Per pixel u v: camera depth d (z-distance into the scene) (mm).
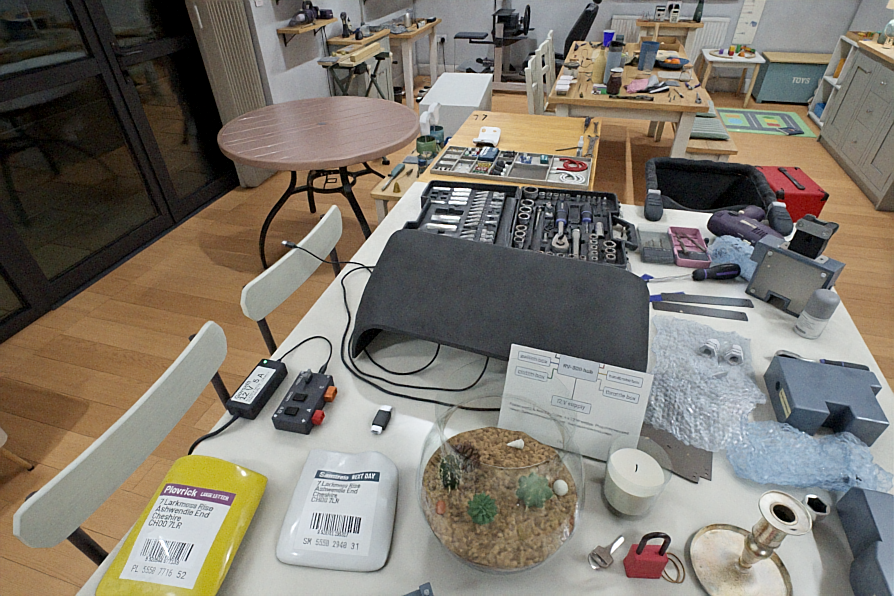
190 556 601
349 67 3655
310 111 2778
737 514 671
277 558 635
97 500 717
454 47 6121
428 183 1447
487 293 794
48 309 2538
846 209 3274
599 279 757
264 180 3762
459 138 1891
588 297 753
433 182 1467
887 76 3371
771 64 4953
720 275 1092
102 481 718
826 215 3213
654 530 655
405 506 689
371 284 865
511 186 1425
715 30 5180
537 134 1912
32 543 644
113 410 2007
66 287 2626
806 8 4939
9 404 2043
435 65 5718
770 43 5192
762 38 5186
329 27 4262
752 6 5044
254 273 2791
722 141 3088
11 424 1959
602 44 4121
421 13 5995
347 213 3357
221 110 3326
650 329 979
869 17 4580
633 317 739
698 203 1647
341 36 4370
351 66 3586
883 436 767
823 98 4695
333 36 4347
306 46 3980
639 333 740
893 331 2304
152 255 2966
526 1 5601
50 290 2546
